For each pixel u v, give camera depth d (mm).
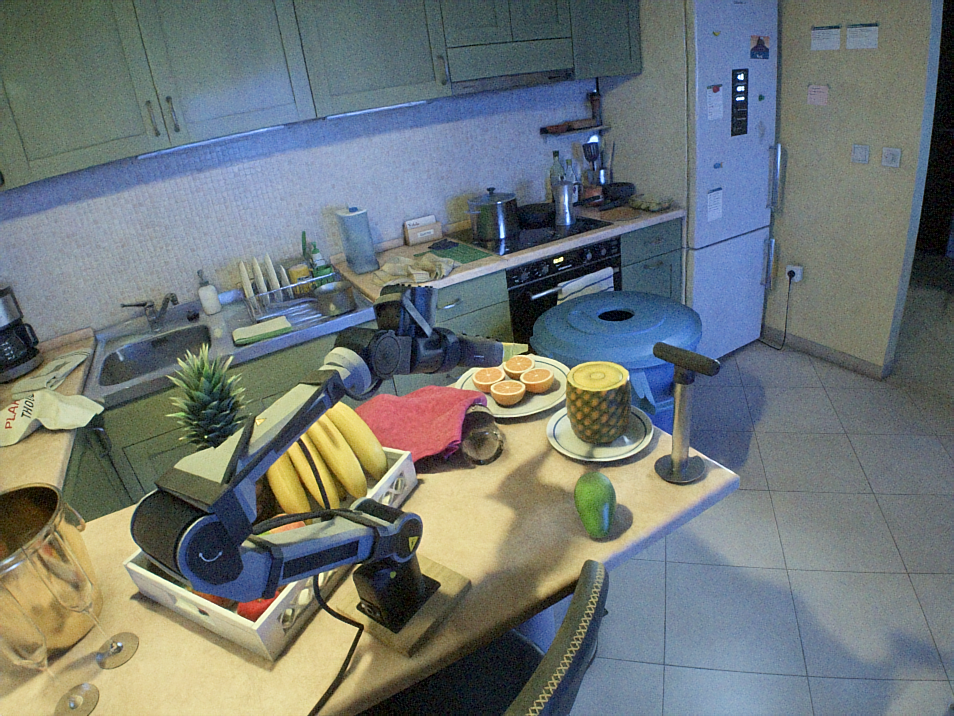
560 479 945
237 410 803
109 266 1977
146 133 1618
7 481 1146
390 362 621
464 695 831
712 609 1638
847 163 2395
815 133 2483
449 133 2471
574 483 931
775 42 2380
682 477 891
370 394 618
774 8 2307
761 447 2296
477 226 2389
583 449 999
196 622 747
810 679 1371
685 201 2519
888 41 2028
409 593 709
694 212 2493
